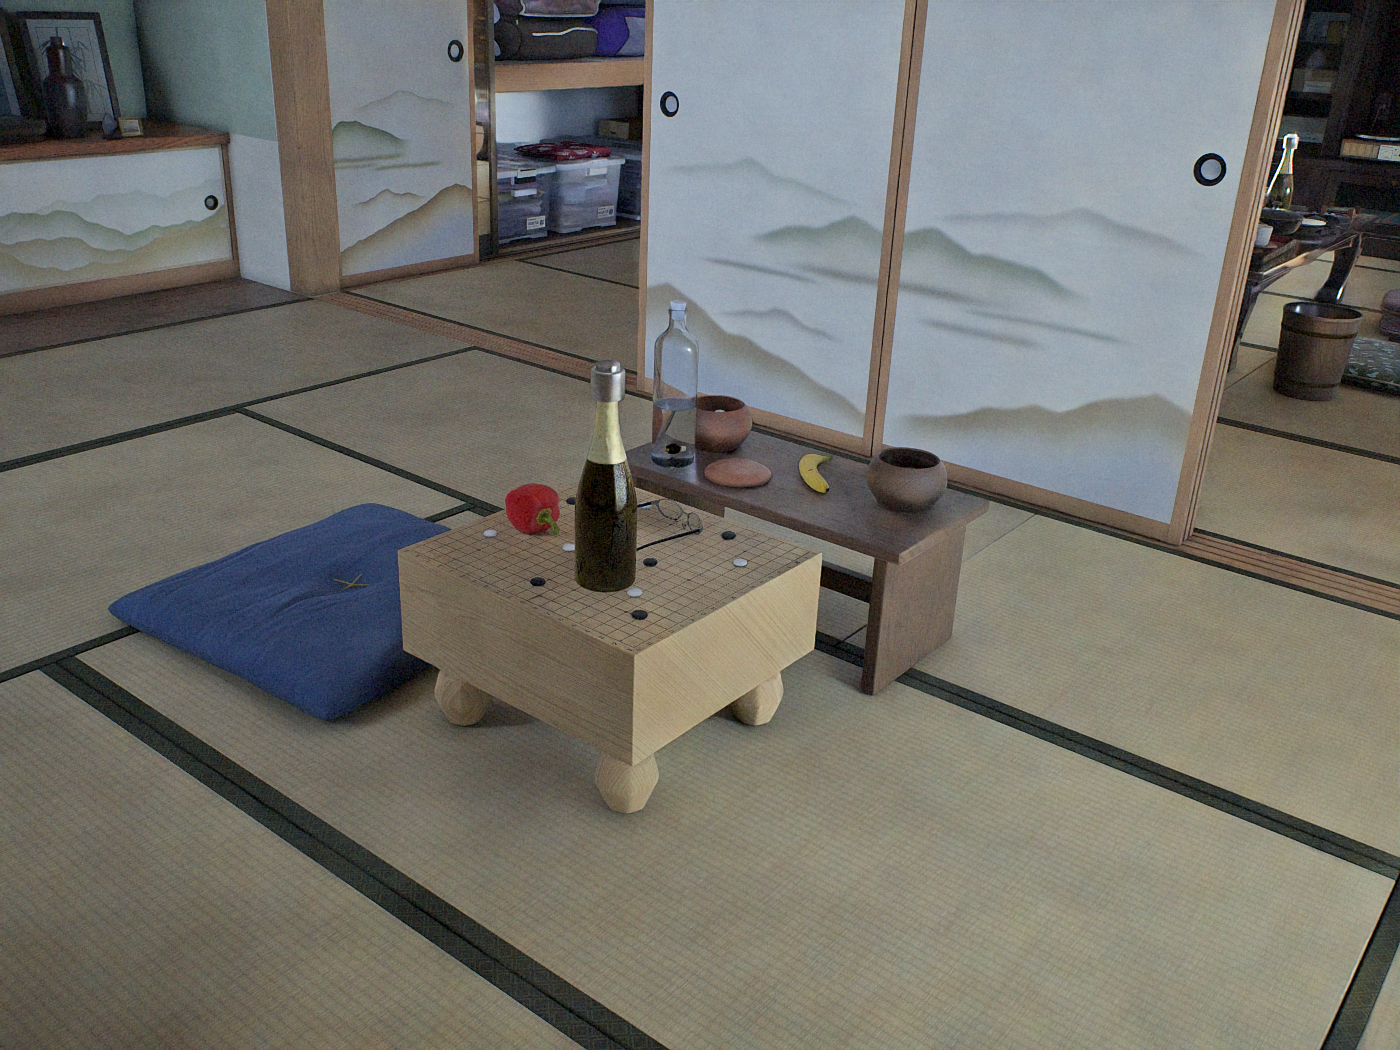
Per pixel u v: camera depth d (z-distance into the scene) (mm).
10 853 1688
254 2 4227
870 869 1733
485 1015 1463
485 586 1807
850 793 1894
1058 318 2816
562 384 3691
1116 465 2830
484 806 1826
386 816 1795
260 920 1591
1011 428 2965
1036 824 1843
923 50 2833
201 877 1661
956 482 3106
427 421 3345
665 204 3414
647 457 2364
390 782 1870
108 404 3361
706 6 3154
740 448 2431
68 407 3326
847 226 3084
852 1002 1506
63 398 3390
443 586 1859
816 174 3096
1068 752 2021
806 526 2116
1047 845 1799
